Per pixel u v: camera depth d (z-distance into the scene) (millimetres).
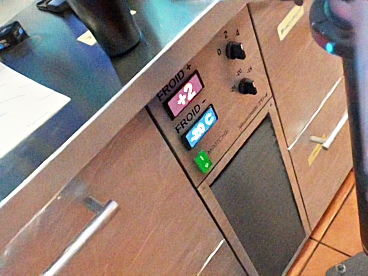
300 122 787
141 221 523
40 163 374
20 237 397
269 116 695
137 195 503
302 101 767
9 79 553
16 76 561
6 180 377
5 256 390
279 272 944
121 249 510
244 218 740
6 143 423
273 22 617
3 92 503
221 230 687
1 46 677
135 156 481
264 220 802
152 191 522
